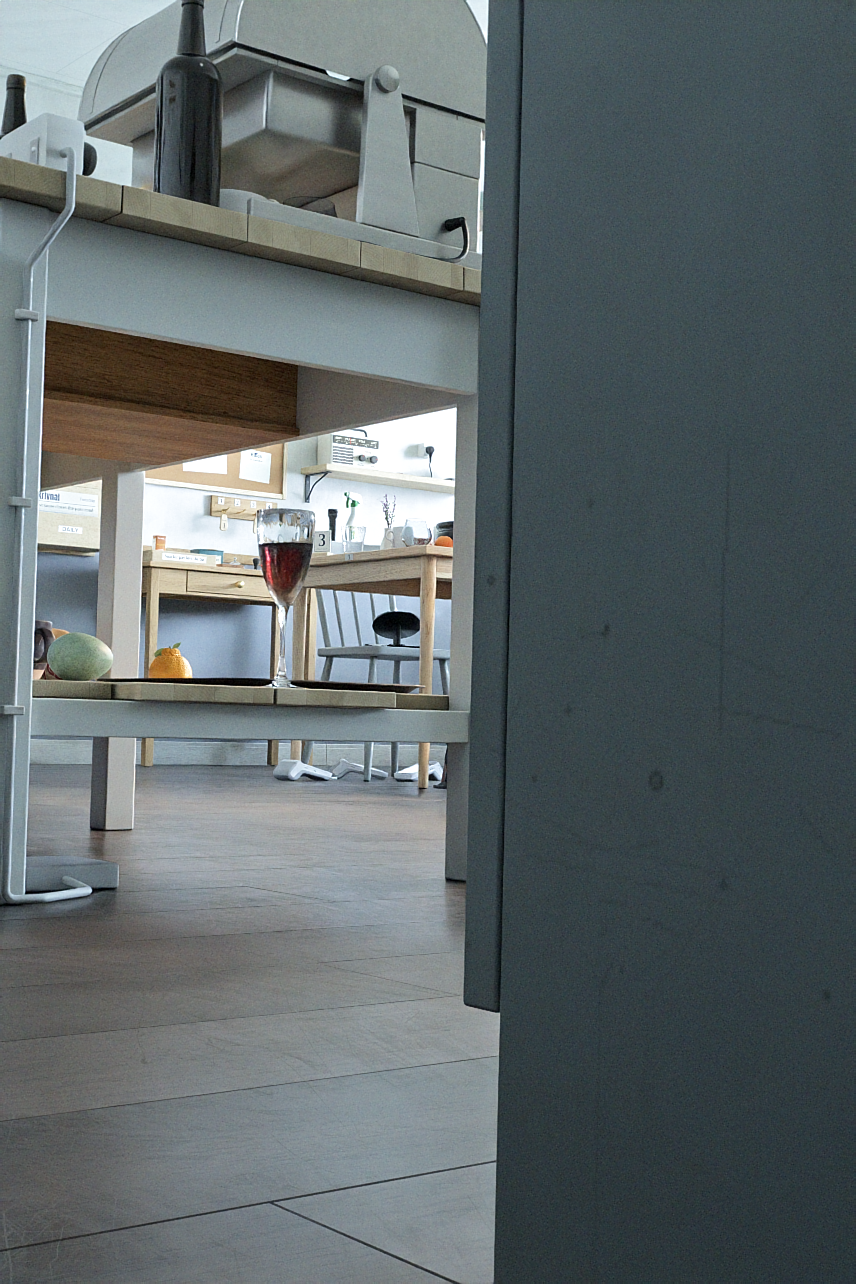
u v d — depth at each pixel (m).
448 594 6.170
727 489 0.517
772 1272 0.489
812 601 0.490
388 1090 0.947
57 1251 0.649
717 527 0.520
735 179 0.521
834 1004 0.477
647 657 0.540
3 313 1.808
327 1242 0.669
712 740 0.517
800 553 0.494
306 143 2.138
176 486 7.078
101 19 6.157
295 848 2.690
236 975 1.353
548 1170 0.565
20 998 1.218
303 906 1.863
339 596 7.598
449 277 2.141
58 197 1.812
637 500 0.547
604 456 0.560
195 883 2.086
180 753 7.070
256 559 7.163
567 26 0.585
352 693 2.079
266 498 7.370
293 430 2.593
